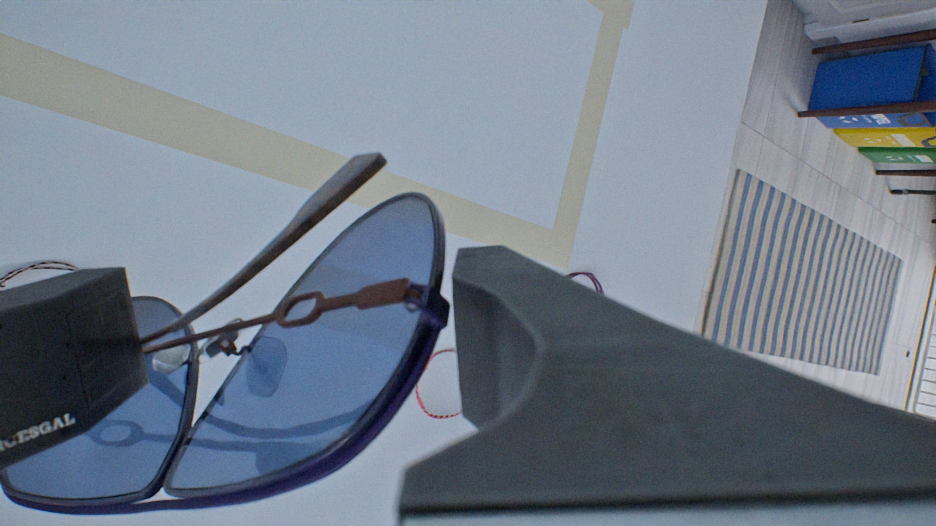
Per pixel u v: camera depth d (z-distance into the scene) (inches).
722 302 83.29
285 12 16.19
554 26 22.04
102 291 4.40
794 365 100.05
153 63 14.48
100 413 4.31
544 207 22.87
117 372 4.50
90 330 4.24
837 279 105.50
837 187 101.47
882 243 116.58
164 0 14.45
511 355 3.14
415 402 20.38
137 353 4.76
